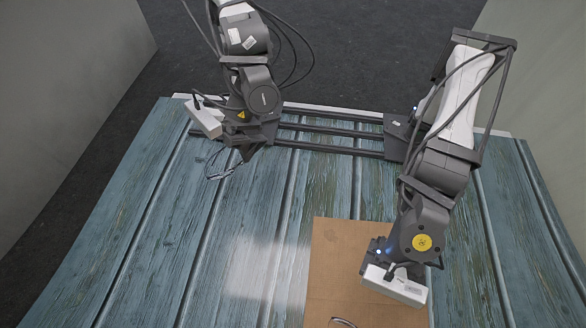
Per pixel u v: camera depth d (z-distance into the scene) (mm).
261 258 662
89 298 599
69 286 614
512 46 374
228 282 628
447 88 404
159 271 639
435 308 587
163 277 631
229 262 656
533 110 914
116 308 588
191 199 753
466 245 669
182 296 607
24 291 1420
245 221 717
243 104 481
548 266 633
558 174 788
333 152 835
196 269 644
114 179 790
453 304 590
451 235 686
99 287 613
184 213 729
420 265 402
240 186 777
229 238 691
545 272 625
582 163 722
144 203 745
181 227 706
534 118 906
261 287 623
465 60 387
